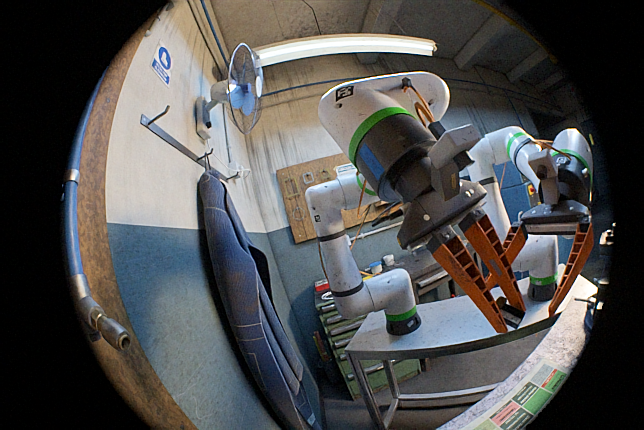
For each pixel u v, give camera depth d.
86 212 0.124
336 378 1.423
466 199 0.181
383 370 1.211
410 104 0.252
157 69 0.319
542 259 0.448
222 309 0.537
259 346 0.490
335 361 1.466
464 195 0.184
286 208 1.593
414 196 0.193
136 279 0.236
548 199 0.166
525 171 0.412
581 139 0.144
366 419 0.946
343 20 1.301
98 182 0.151
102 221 0.158
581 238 0.101
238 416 0.321
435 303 0.849
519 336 0.412
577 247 0.102
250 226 1.174
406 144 0.182
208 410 0.244
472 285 0.151
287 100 1.664
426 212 0.179
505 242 0.216
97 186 0.149
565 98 2.204
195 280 0.448
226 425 0.258
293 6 1.012
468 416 0.210
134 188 0.276
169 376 0.208
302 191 1.617
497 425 0.147
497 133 0.541
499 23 0.976
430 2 1.033
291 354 0.640
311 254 1.637
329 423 0.970
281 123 1.666
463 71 2.051
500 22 0.953
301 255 1.626
